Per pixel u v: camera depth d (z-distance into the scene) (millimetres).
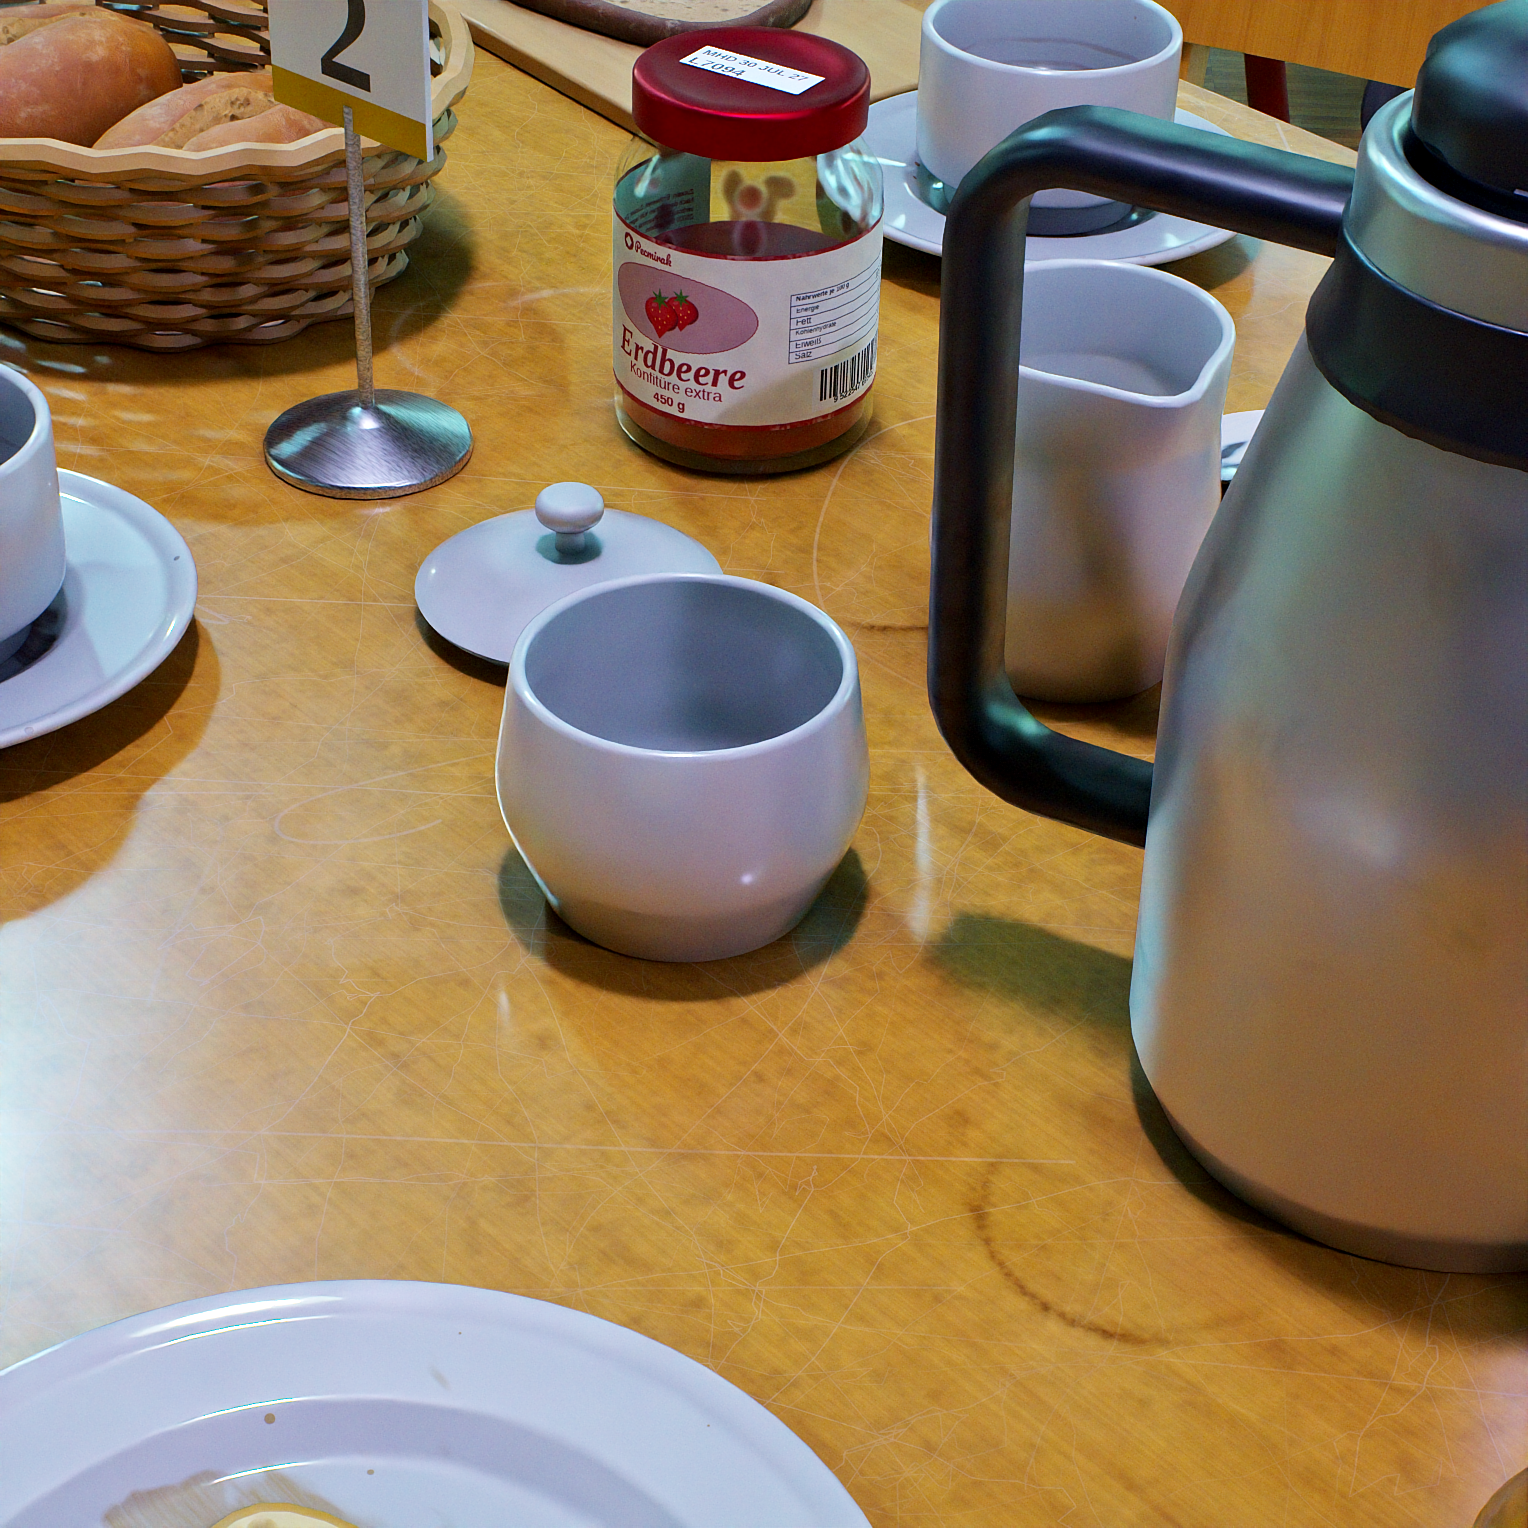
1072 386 743
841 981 704
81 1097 665
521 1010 693
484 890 729
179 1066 674
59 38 998
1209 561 606
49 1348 577
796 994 700
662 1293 621
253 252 919
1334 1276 630
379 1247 630
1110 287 799
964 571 656
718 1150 657
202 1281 621
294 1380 579
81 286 926
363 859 738
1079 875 740
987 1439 592
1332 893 583
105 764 767
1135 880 739
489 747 777
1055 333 806
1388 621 560
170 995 694
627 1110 666
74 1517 557
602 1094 670
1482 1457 591
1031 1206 645
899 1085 675
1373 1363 611
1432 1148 605
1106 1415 597
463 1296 592
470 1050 681
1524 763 557
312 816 751
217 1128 658
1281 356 963
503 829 749
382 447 884
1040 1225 640
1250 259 1019
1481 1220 614
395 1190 644
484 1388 578
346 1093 669
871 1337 613
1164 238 996
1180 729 610
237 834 745
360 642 816
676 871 680
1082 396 743
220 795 757
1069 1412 598
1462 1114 599
